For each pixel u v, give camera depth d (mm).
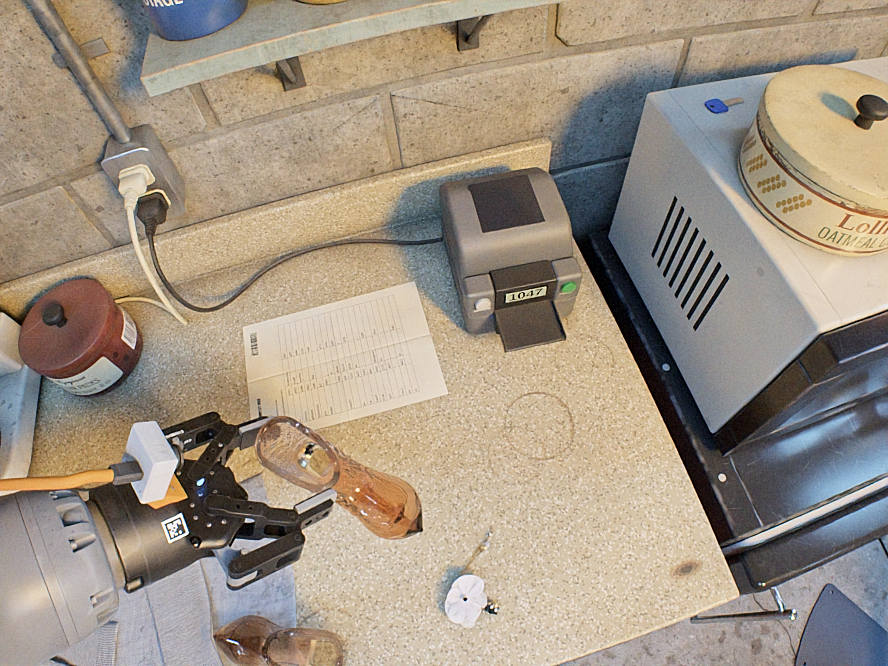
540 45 598
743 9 607
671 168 560
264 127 602
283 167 657
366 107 616
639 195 650
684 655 1167
